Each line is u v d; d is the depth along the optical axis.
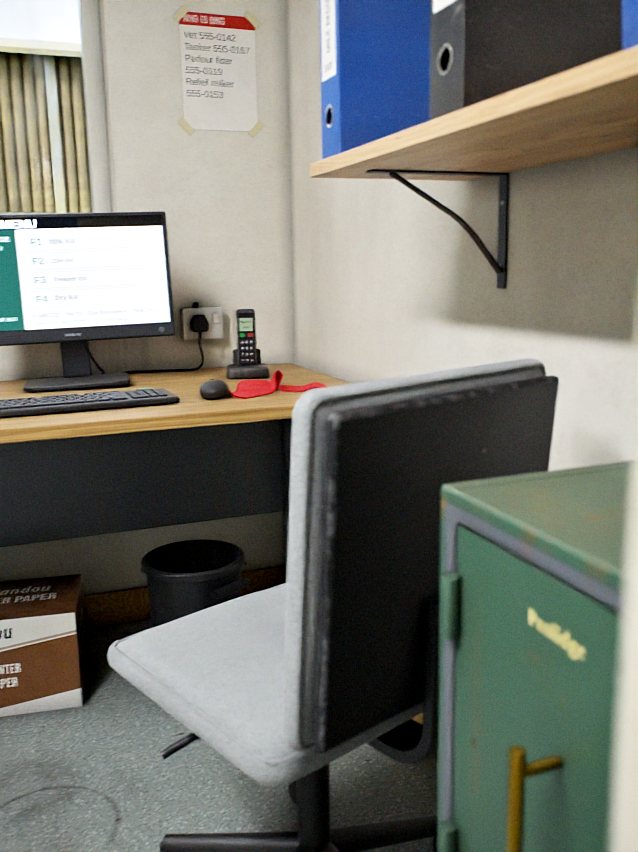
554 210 1.222
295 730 0.915
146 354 2.276
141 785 1.624
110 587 2.355
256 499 2.385
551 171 1.220
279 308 2.391
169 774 1.657
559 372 1.243
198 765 1.685
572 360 1.211
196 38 2.177
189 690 1.096
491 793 0.720
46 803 1.574
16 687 1.879
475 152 1.072
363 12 1.207
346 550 0.858
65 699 1.910
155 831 1.490
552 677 0.618
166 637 1.238
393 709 0.976
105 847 1.451
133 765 1.690
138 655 1.202
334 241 2.061
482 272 1.423
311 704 0.915
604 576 0.548
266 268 2.356
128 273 2.001
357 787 1.605
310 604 0.880
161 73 2.162
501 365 1.024
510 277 1.344
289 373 2.170
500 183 1.342
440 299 1.572
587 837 0.593
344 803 1.558
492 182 1.371
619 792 0.215
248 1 2.210
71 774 1.663
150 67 2.150
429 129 0.954
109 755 1.726
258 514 2.480
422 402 0.890
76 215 1.954
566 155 1.120
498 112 0.820
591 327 1.165
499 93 0.909
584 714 0.584
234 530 2.461
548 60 0.926
